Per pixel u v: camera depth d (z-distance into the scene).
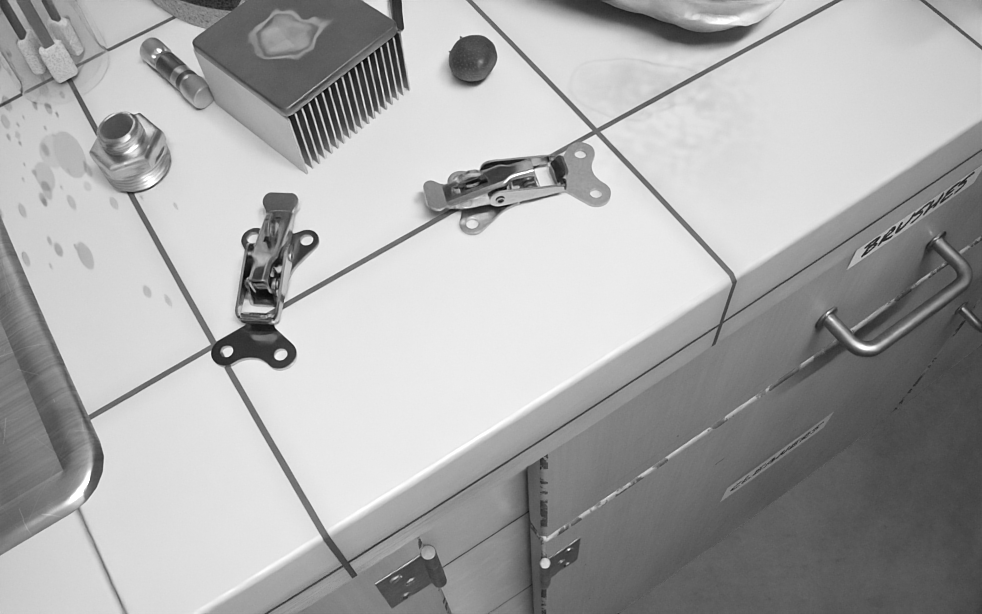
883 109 0.446
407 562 0.464
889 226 0.483
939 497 1.195
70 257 0.427
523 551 0.676
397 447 0.374
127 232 0.432
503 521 0.589
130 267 0.423
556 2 0.491
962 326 0.964
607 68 0.466
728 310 0.430
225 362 0.394
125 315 0.410
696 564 1.173
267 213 0.407
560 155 0.424
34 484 0.370
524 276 0.409
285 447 0.376
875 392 0.936
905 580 1.146
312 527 0.359
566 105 0.456
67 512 0.365
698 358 0.487
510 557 0.668
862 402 0.934
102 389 0.393
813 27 0.475
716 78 0.460
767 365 0.585
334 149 0.450
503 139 0.447
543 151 0.442
